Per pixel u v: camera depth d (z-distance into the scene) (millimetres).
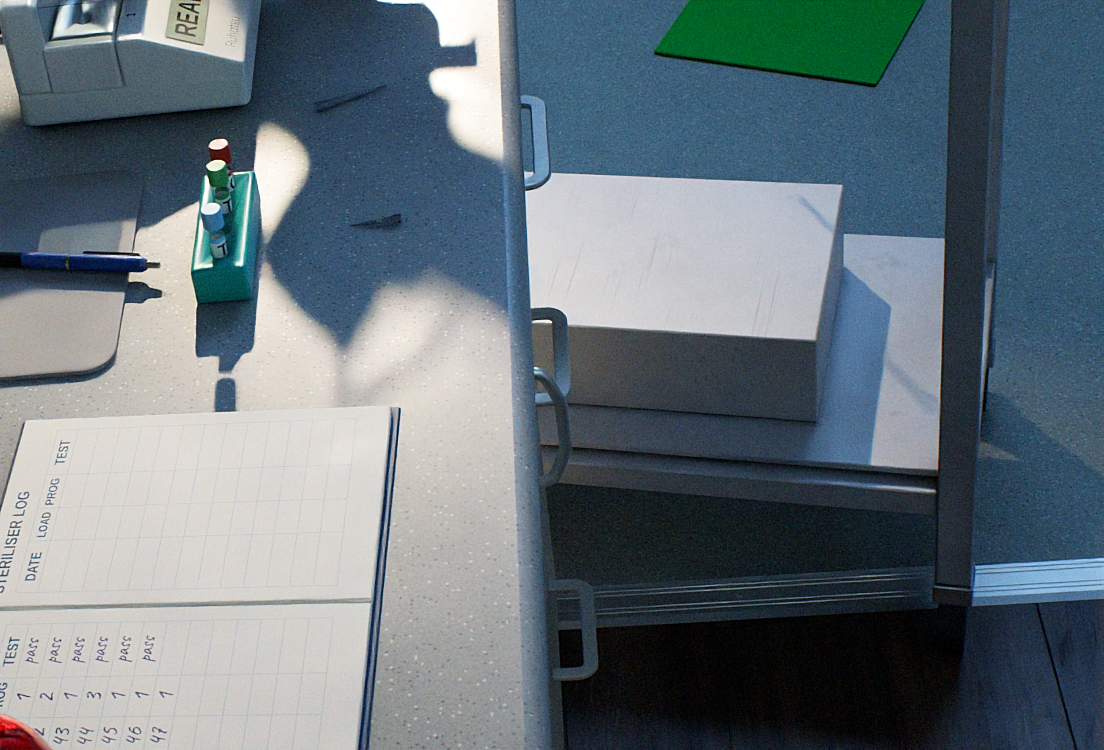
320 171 1502
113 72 1556
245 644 1182
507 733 1117
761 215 2312
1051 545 2341
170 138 1562
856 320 2319
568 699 2300
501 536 1219
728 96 3032
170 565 1235
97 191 1523
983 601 2300
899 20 3085
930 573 2339
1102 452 2427
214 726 1143
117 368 1383
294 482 1268
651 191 2374
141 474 1295
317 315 1388
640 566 2419
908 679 2244
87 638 1205
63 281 1454
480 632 1170
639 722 2262
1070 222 2718
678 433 2240
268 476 1276
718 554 2412
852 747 2194
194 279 1404
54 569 1249
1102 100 2885
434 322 1364
